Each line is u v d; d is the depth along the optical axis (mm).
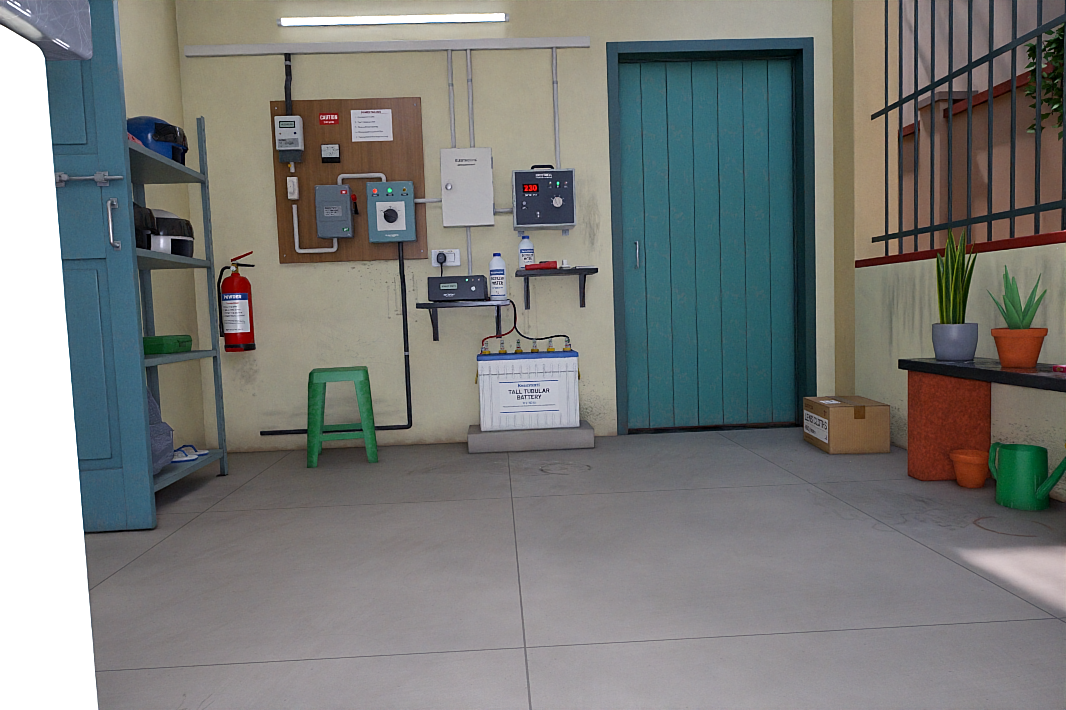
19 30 299
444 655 1461
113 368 2386
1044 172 4651
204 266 3127
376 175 3693
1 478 277
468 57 3700
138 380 2385
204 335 3770
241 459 3614
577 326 3847
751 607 1635
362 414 3402
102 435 2392
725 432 3863
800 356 3977
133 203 2632
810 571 1839
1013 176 2654
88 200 2336
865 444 3202
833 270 3883
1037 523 2152
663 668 1375
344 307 3790
